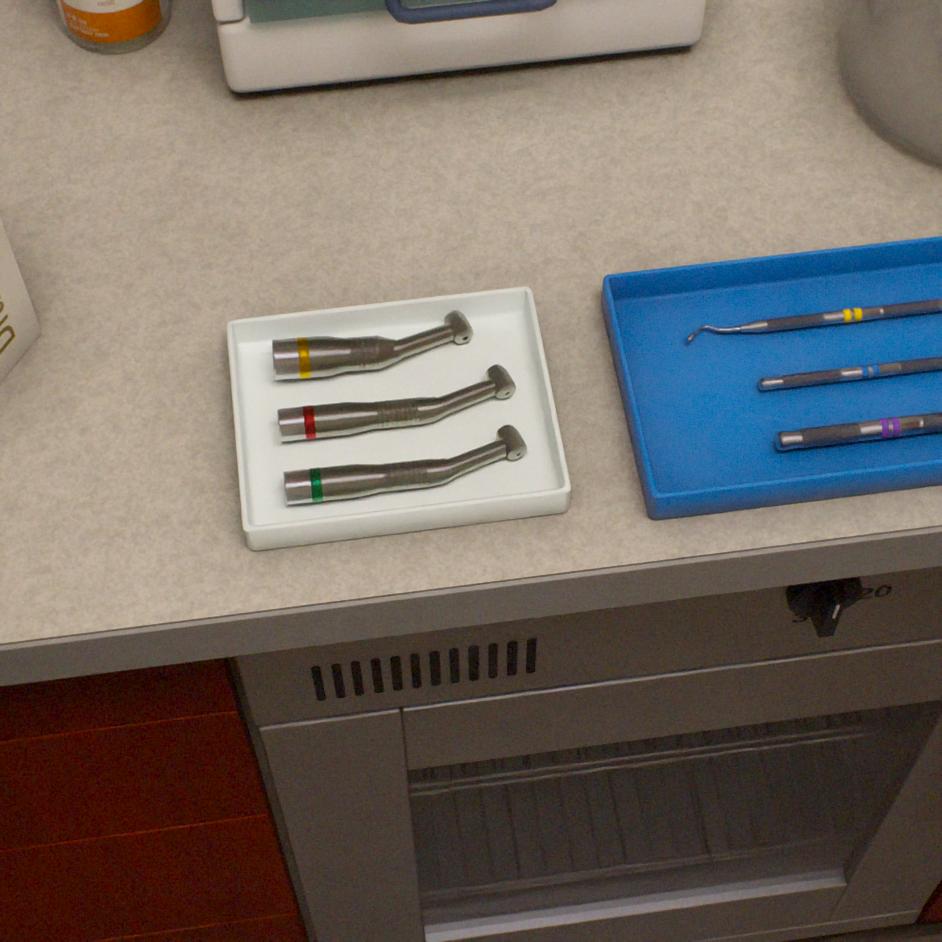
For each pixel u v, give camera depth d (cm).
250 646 80.6
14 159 92.5
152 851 112.6
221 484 81.9
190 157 92.6
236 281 88.2
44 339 86.3
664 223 90.0
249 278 88.3
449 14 85.9
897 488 81.2
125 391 84.7
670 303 87.0
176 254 89.1
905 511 80.9
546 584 79.4
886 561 82.3
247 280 88.2
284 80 92.9
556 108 94.3
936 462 79.8
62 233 89.9
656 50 96.5
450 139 93.1
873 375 83.9
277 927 129.2
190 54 96.5
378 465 80.4
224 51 90.9
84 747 97.6
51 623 78.1
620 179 91.6
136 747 98.6
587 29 92.9
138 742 98.1
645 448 80.2
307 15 89.7
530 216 90.3
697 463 82.1
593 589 80.5
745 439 82.8
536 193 91.1
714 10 98.1
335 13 89.8
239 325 84.5
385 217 90.3
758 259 86.0
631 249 89.2
